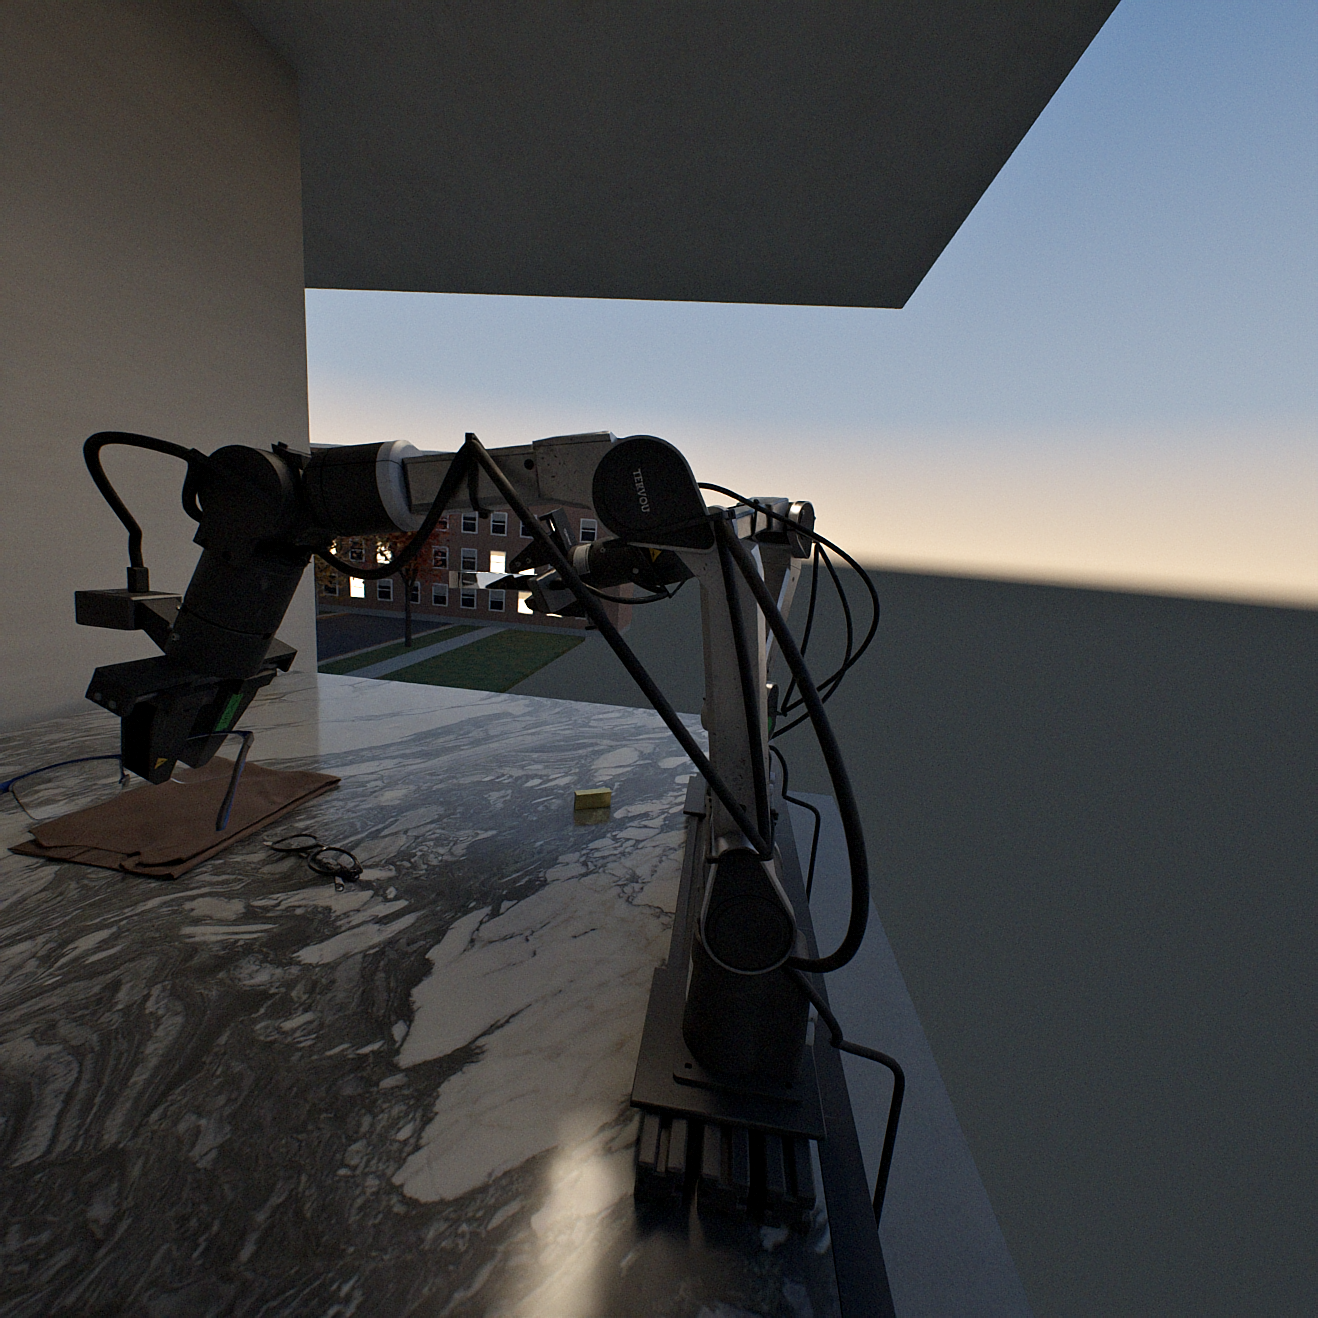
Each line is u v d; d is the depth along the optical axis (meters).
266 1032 0.468
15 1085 0.411
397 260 2.698
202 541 0.377
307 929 0.587
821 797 3.228
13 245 1.026
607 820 0.859
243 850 0.712
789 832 0.873
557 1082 0.445
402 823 0.805
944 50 1.361
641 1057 0.430
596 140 1.767
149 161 1.236
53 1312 0.299
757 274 2.554
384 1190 0.364
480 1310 0.312
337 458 0.374
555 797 0.920
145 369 1.270
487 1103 0.424
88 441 0.361
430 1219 0.351
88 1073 0.423
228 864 0.682
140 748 0.420
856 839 0.252
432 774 0.968
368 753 1.033
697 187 1.962
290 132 1.587
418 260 2.681
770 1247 0.351
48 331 1.089
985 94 1.479
